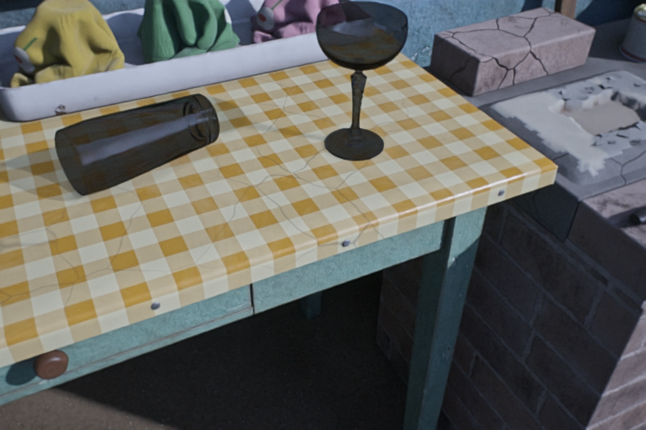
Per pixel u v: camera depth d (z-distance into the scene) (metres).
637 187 0.798
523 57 0.984
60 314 0.564
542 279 0.881
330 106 0.861
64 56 0.832
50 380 0.662
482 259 0.999
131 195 0.701
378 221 0.672
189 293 0.605
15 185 0.715
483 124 0.825
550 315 0.887
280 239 0.644
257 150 0.774
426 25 1.317
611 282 0.768
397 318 1.345
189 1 0.897
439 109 0.856
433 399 1.060
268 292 0.736
